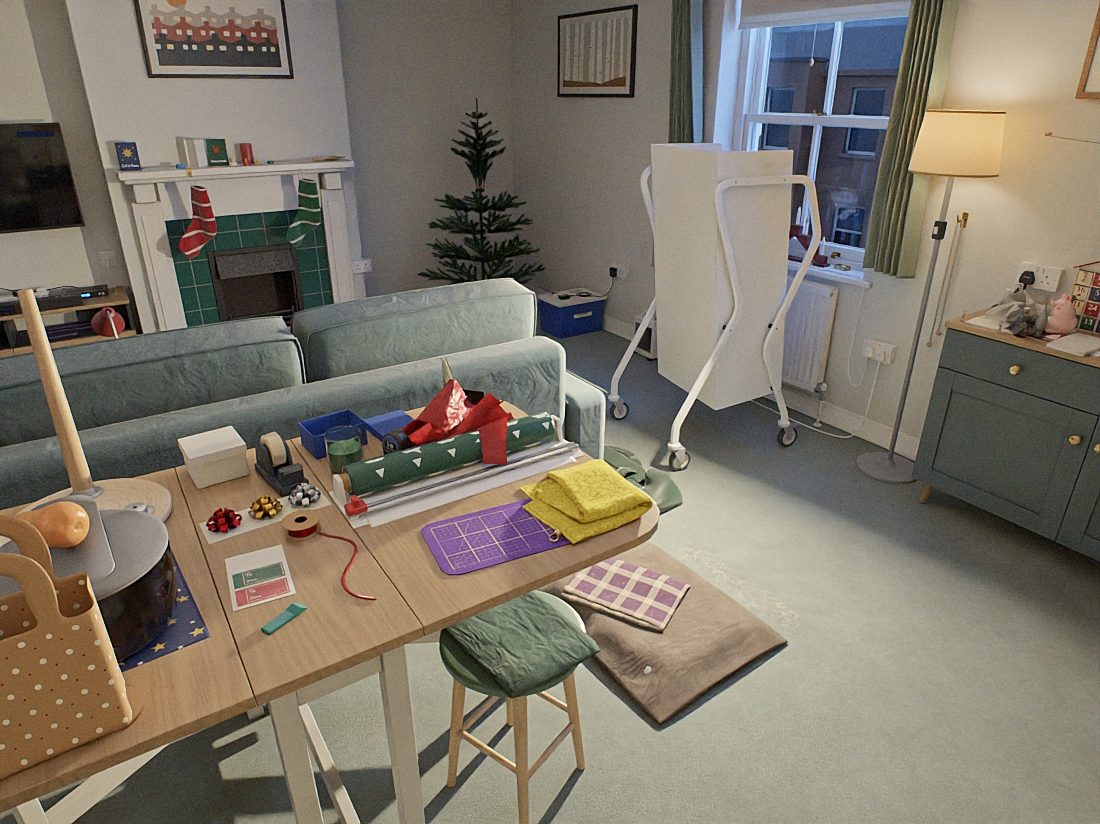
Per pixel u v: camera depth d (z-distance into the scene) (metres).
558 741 1.588
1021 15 2.457
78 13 3.491
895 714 1.864
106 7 3.546
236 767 1.705
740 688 1.950
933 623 2.192
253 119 4.110
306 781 1.139
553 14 4.664
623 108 4.306
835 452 3.256
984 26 2.565
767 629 2.108
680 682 1.904
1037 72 2.458
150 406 1.723
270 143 4.206
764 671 2.008
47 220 3.850
